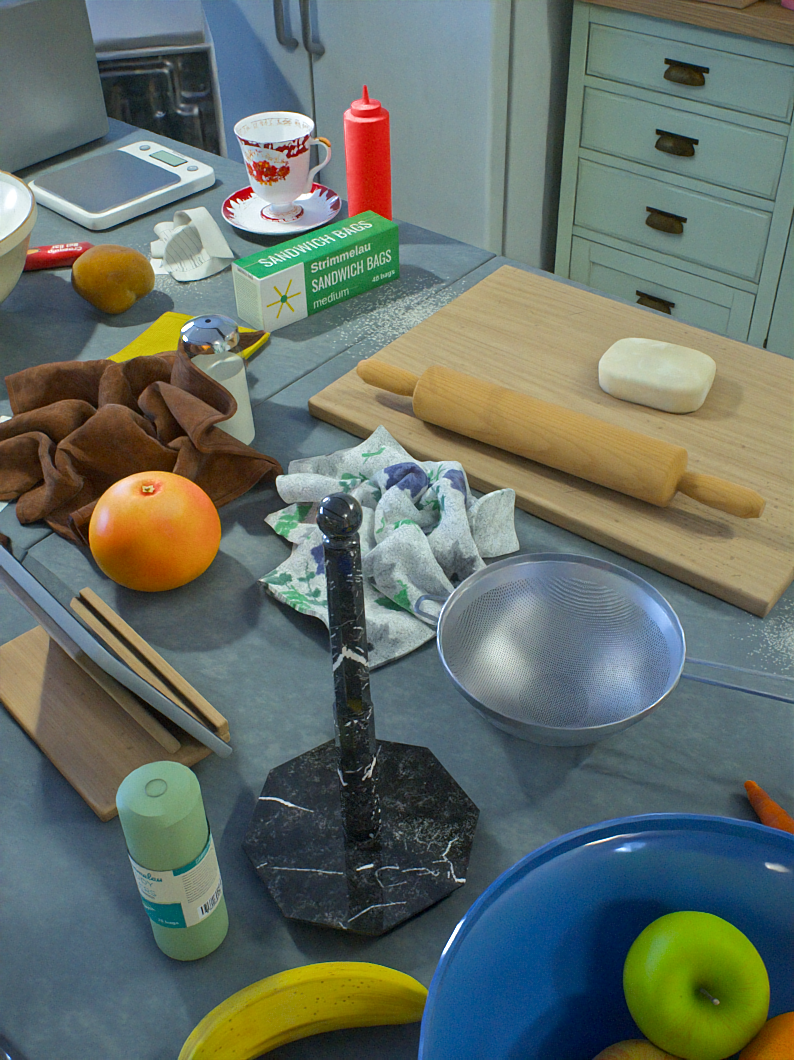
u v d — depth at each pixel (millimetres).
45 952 743
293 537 1018
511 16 2376
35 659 923
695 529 1015
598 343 1252
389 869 763
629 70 2411
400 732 874
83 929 755
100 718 875
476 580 905
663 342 1197
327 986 684
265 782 819
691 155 2410
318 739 871
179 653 941
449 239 1489
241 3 2743
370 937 746
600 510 1037
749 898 665
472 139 2506
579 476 1057
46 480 1061
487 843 798
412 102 2561
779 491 1053
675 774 840
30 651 929
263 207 1540
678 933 606
